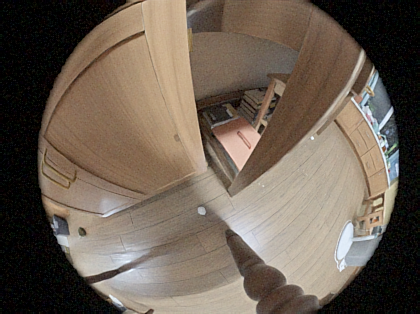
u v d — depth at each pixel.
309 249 0.401
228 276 0.371
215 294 0.299
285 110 0.095
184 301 0.243
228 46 0.404
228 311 0.202
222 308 0.223
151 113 0.171
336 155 0.735
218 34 0.319
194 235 0.481
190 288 0.314
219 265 0.406
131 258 0.351
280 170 0.653
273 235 0.479
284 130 0.109
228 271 0.388
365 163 0.561
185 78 0.145
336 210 0.498
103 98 0.087
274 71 0.679
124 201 0.387
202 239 0.474
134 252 0.379
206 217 0.528
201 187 0.597
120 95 0.106
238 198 0.576
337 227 0.427
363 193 0.509
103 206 0.306
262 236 0.481
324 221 0.477
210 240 0.473
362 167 0.643
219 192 0.589
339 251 0.284
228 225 0.512
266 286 0.062
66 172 0.078
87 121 0.086
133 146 0.205
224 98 0.698
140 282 0.263
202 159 0.427
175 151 0.309
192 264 0.401
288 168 0.660
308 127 0.078
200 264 0.405
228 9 0.051
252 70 0.618
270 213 0.538
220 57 0.459
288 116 0.095
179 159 0.356
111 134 0.144
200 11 0.079
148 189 0.418
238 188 0.378
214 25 0.096
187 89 0.165
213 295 0.294
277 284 0.059
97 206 0.274
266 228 0.500
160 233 0.468
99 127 0.115
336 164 0.688
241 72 0.608
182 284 0.324
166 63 0.107
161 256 0.403
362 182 0.581
